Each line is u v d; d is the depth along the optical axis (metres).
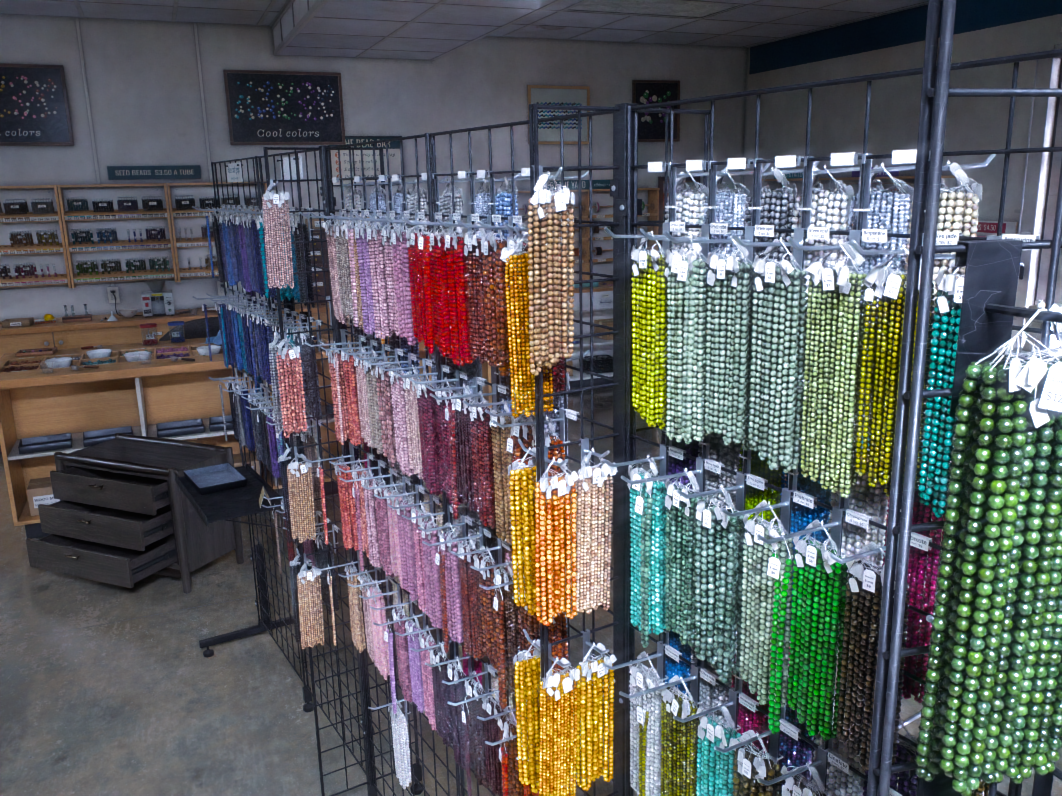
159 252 6.971
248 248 2.870
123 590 4.201
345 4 5.122
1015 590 0.458
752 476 1.099
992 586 0.444
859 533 0.999
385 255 1.915
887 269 0.851
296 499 2.348
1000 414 0.421
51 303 6.770
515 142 7.915
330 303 2.340
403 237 1.797
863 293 0.894
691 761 1.238
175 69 6.761
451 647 1.975
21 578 4.355
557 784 1.346
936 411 0.836
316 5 5.180
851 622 0.953
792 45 8.014
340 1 5.039
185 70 6.789
